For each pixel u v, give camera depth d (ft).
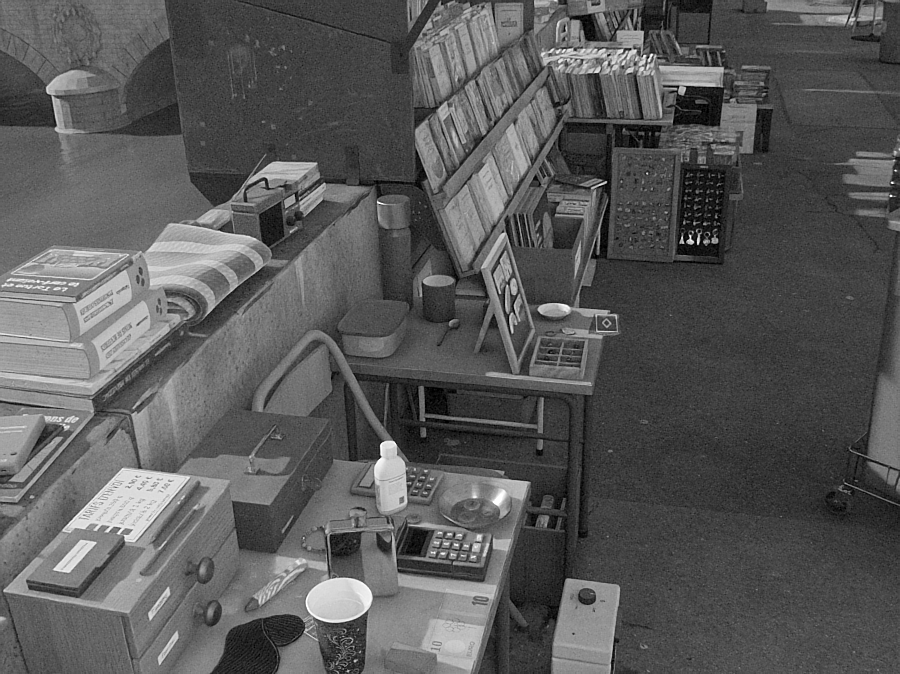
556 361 7.004
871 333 12.340
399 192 8.648
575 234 11.814
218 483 4.357
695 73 18.045
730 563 8.286
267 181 7.137
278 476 4.766
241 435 5.129
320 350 6.740
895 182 16.218
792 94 25.835
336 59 8.226
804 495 9.162
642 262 14.787
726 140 15.252
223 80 8.547
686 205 14.691
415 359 7.130
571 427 6.978
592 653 6.291
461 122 9.638
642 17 32.818
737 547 8.481
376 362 7.100
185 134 8.859
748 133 20.266
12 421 4.672
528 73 13.055
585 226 12.525
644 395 11.012
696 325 12.683
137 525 4.070
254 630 4.046
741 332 12.458
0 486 4.339
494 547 4.684
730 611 7.742
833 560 8.279
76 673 3.827
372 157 8.523
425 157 8.513
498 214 10.053
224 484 4.348
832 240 15.493
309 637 4.148
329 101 8.399
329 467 5.330
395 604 4.329
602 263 14.786
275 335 6.734
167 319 5.686
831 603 7.789
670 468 9.645
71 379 5.019
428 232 8.745
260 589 4.440
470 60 11.713
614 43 19.453
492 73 11.391
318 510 4.994
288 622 4.208
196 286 5.867
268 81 8.453
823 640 7.412
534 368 6.814
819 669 7.139
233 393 6.156
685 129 16.033
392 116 8.322
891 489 8.409
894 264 7.737
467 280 11.582
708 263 14.689
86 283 5.046
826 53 31.716
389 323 7.195
